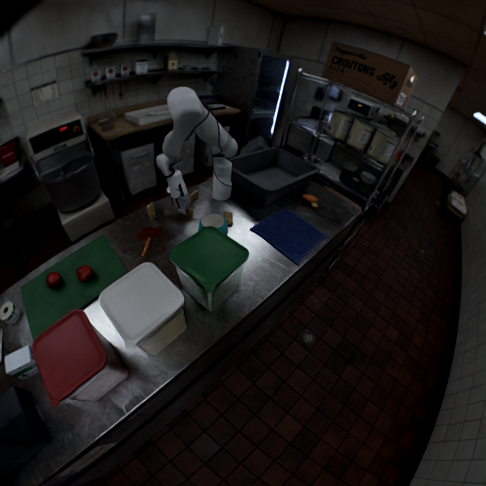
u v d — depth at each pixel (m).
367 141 1.152
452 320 2.069
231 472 0.999
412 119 0.835
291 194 1.266
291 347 1.620
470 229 3.014
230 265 0.618
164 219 0.944
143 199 2.357
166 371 0.567
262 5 1.796
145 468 0.887
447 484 0.664
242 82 2.263
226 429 1.171
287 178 1.378
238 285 0.776
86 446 0.361
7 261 1.400
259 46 2.462
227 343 0.803
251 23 2.026
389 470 1.076
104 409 0.446
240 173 1.068
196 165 3.040
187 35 1.686
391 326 1.903
